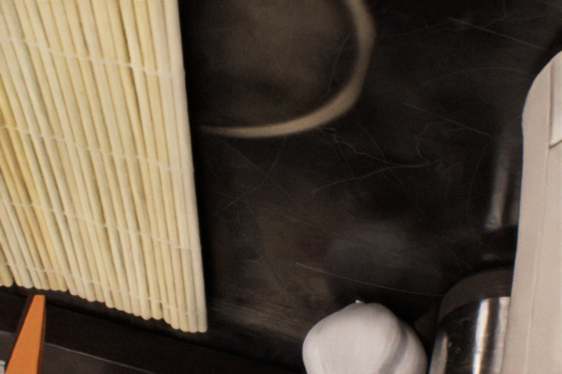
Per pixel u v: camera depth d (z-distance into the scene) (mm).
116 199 399
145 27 310
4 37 334
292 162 364
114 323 508
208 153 373
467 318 376
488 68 301
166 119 346
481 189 349
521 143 324
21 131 379
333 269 416
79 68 338
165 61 322
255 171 375
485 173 341
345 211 380
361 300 430
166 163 368
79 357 502
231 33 318
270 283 439
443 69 307
